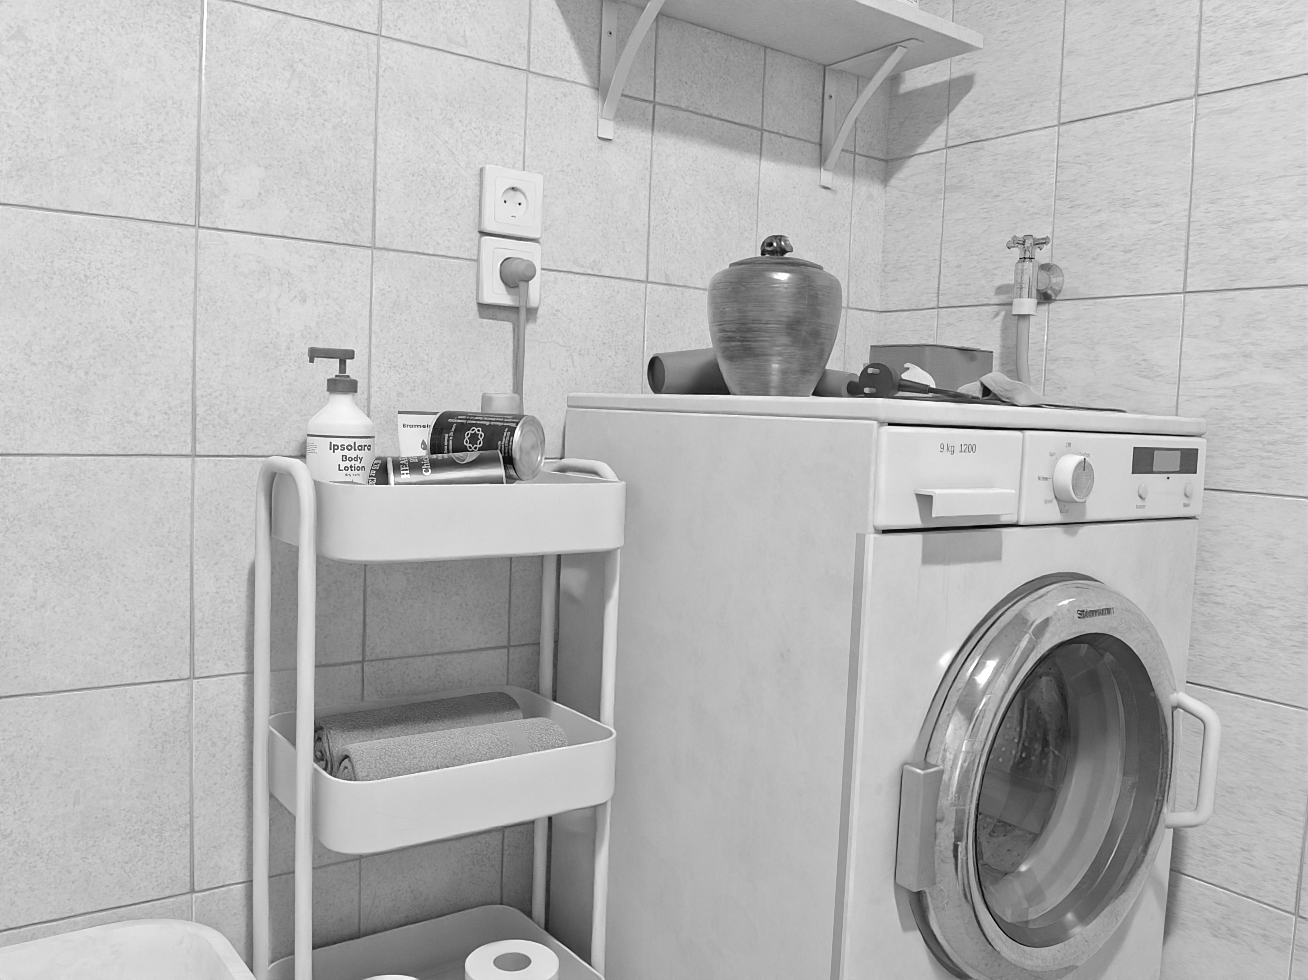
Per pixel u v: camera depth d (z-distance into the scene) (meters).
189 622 1.199
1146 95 1.418
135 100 1.123
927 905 1.047
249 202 1.201
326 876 1.317
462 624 1.400
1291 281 1.272
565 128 1.430
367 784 1.021
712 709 1.172
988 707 1.032
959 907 1.034
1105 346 1.474
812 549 1.045
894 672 1.015
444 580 1.380
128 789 1.174
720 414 1.160
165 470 1.172
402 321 1.319
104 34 1.100
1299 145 1.262
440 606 1.379
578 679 1.397
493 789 1.103
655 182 1.522
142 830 1.186
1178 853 1.391
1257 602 1.308
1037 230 1.558
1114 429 1.200
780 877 1.085
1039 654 1.070
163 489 1.172
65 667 1.128
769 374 1.184
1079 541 1.179
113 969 1.131
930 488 1.018
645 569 1.273
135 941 1.143
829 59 1.659
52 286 1.093
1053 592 1.111
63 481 1.113
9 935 1.114
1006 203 1.601
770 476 1.093
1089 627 1.126
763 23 1.517
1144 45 1.419
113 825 1.168
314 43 1.228
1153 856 1.241
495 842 1.455
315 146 1.239
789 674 1.072
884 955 1.042
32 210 1.077
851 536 1.003
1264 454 1.301
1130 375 1.444
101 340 1.124
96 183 1.108
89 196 1.106
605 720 1.255
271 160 1.211
